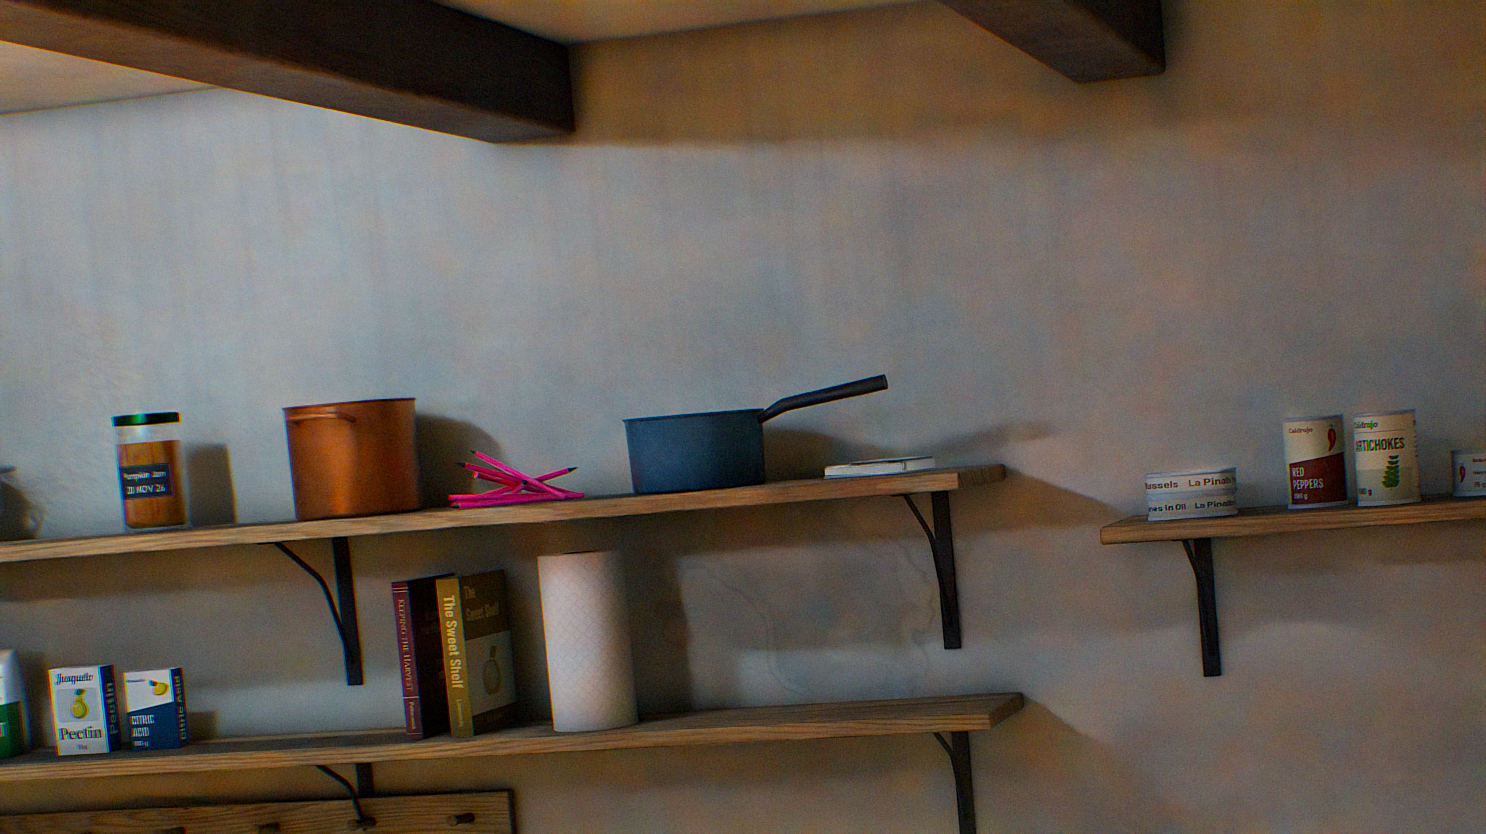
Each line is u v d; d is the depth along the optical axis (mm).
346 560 3553
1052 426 3310
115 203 3583
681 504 3153
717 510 3426
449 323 3487
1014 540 3337
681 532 3441
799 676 3424
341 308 3521
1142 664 3315
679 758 3475
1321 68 3185
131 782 3672
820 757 3429
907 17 3298
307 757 3371
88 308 3609
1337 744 3268
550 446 3471
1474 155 3154
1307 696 3270
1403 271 3188
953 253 3316
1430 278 3181
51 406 3638
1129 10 2960
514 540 3498
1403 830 3260
